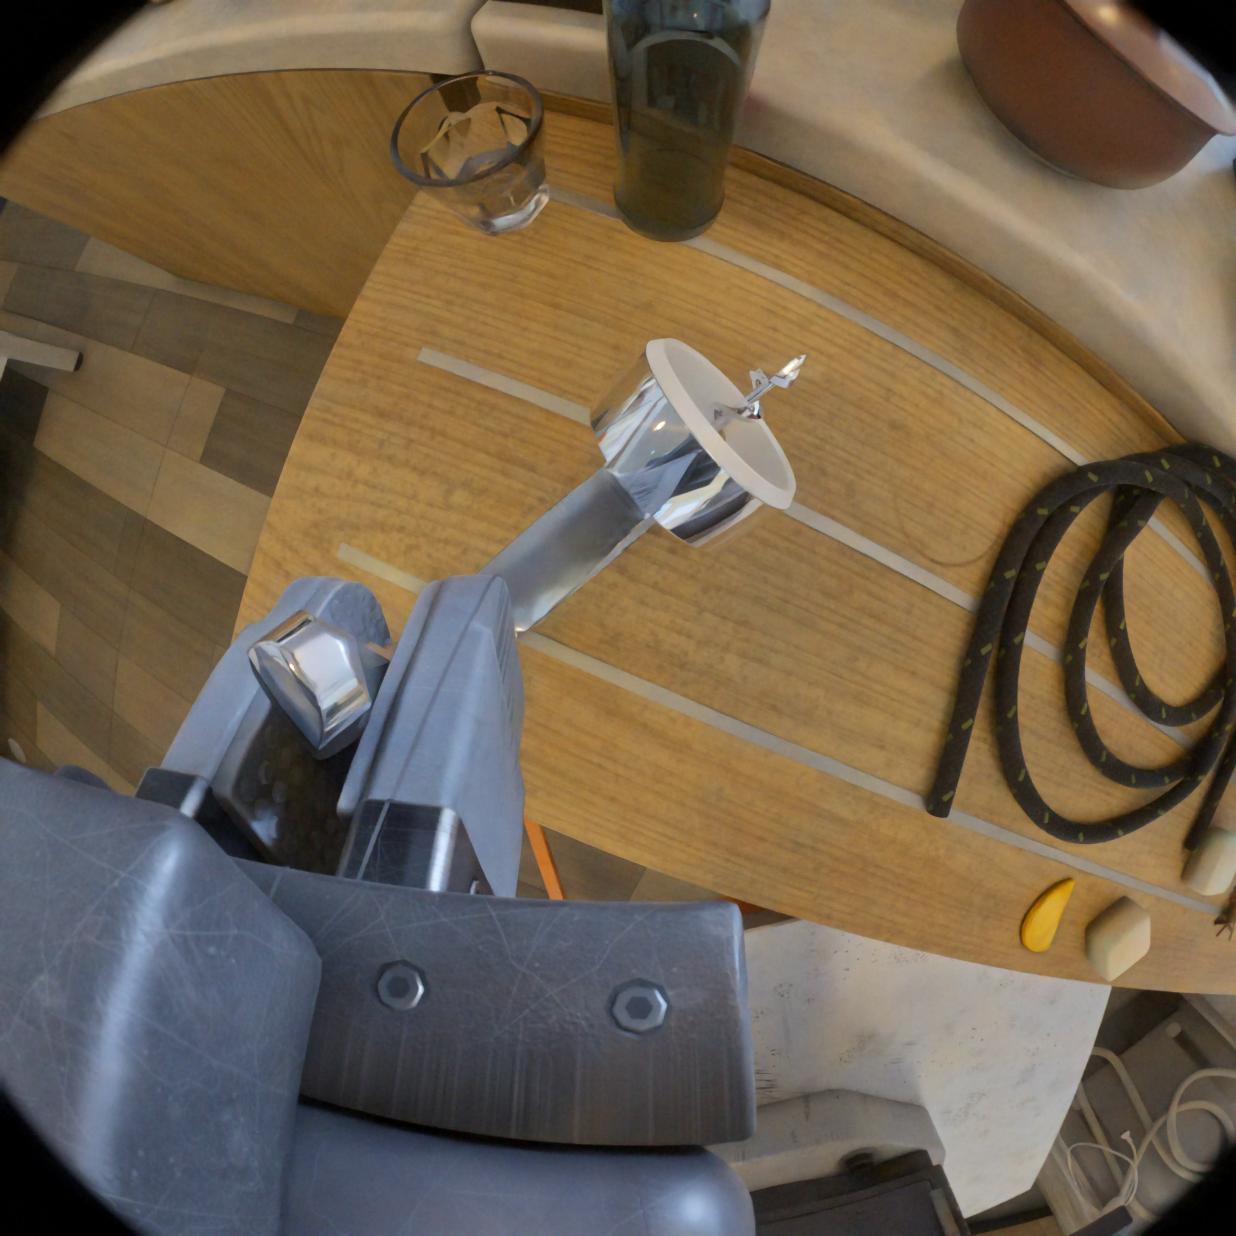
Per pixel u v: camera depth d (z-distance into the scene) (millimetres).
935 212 166
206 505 951
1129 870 232
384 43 151
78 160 259
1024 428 205
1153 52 58
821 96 142
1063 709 220
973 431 205
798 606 215
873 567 213
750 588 215
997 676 213
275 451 938
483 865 70
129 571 969
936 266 197
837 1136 252
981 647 207
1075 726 215
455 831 56
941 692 219
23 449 927
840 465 208
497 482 210
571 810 226
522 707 110
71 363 868
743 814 226
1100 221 144
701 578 214
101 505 950
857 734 222
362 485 211
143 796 53
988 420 205
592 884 1038
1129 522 191
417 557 214
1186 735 222
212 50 140
